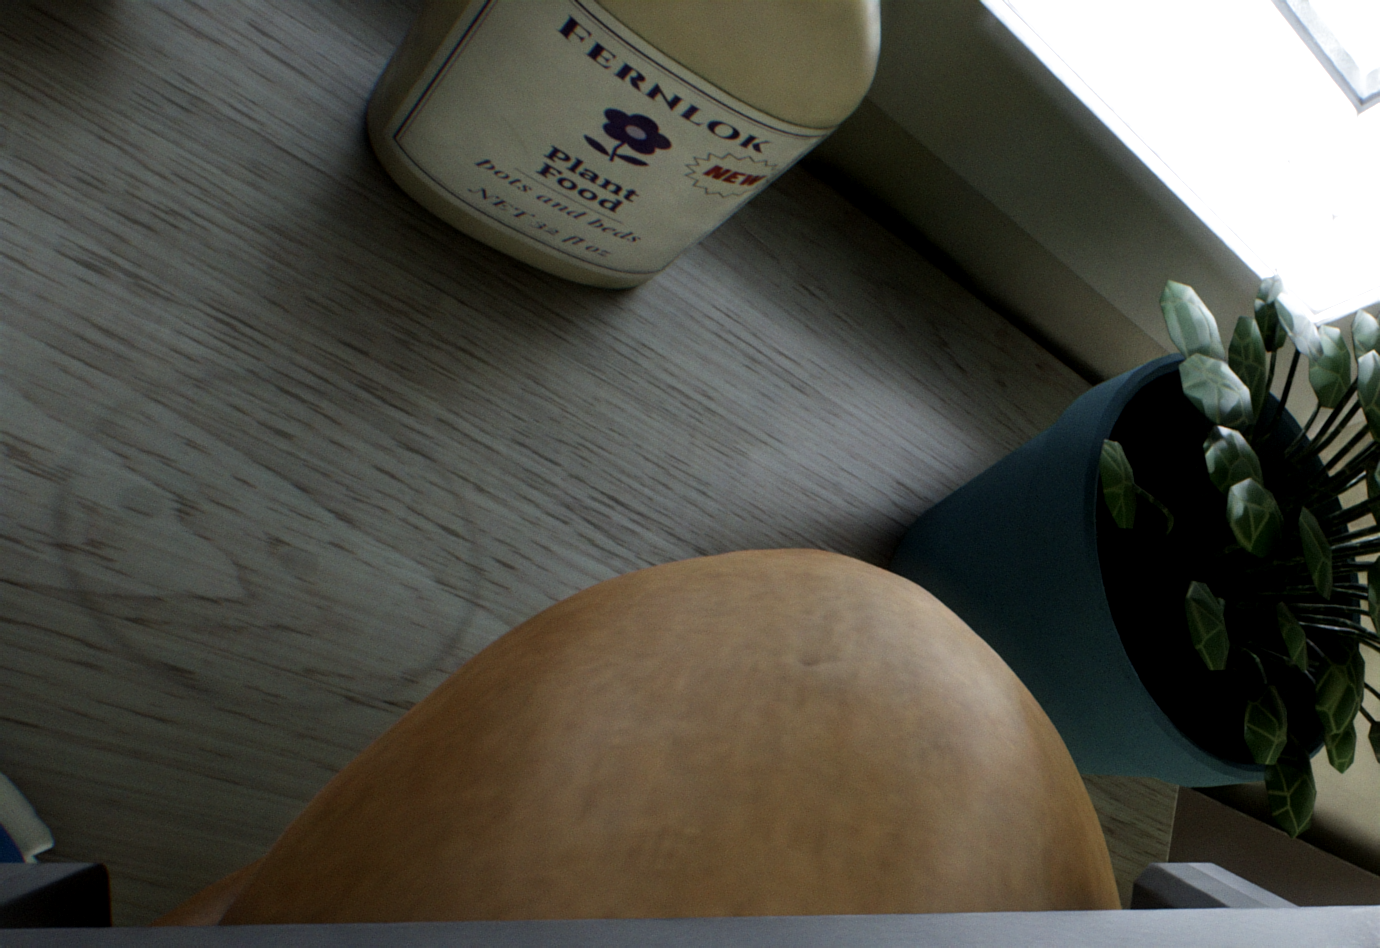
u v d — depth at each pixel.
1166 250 0.546
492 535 0.401
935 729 0.121
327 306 0.372
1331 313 0.579
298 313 0.366
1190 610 0.363
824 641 0.127
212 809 0.337
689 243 0.414
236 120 0.360
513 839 0.092
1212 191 0.522
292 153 0.370
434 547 0.387
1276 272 0.566
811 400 0.502
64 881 0.087
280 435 0.359
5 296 0.317
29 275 0.321
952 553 0.472
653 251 0.411
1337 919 0.063
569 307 0.429
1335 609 0.497
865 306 0.528
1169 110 0.484
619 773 0.099
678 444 0.455
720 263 0.477
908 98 0.484
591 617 0.126
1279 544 0.376
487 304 0.408
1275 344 0.459
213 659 0.341
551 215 0.388
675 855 0.092
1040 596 0.421
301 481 0.362
